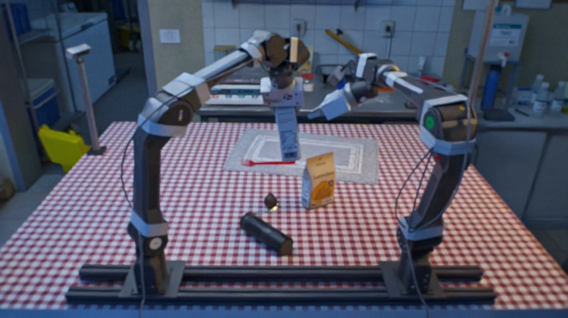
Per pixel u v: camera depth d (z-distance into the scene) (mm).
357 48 2562
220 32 2602
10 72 2851
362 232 1242
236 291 985
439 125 789
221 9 2542
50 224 1244
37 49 3815
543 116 2526
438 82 2539
